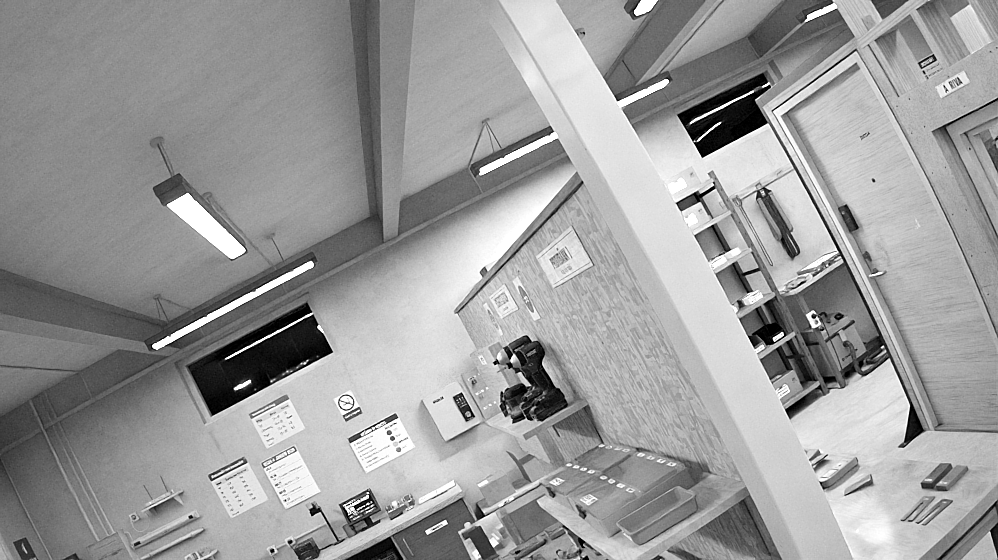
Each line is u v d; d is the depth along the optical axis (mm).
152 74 2278
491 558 3277
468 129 5051
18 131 2076
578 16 3938
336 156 4144
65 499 5382
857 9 2928
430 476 5796
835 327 5915
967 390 3555
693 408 1546
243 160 3450
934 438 3825
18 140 2123
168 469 5541
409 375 5885
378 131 3798
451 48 3490
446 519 5145
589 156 1331
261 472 5636
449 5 3012
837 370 5744
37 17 1648
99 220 3122
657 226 1325
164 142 2756
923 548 1449
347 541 5420
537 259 2125
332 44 2808
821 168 3995
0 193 2347
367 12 2650
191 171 3223
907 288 3735
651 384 1729
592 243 1638
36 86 1926
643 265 1347
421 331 5943
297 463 5672
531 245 2111
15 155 2191
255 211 4294
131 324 4835
